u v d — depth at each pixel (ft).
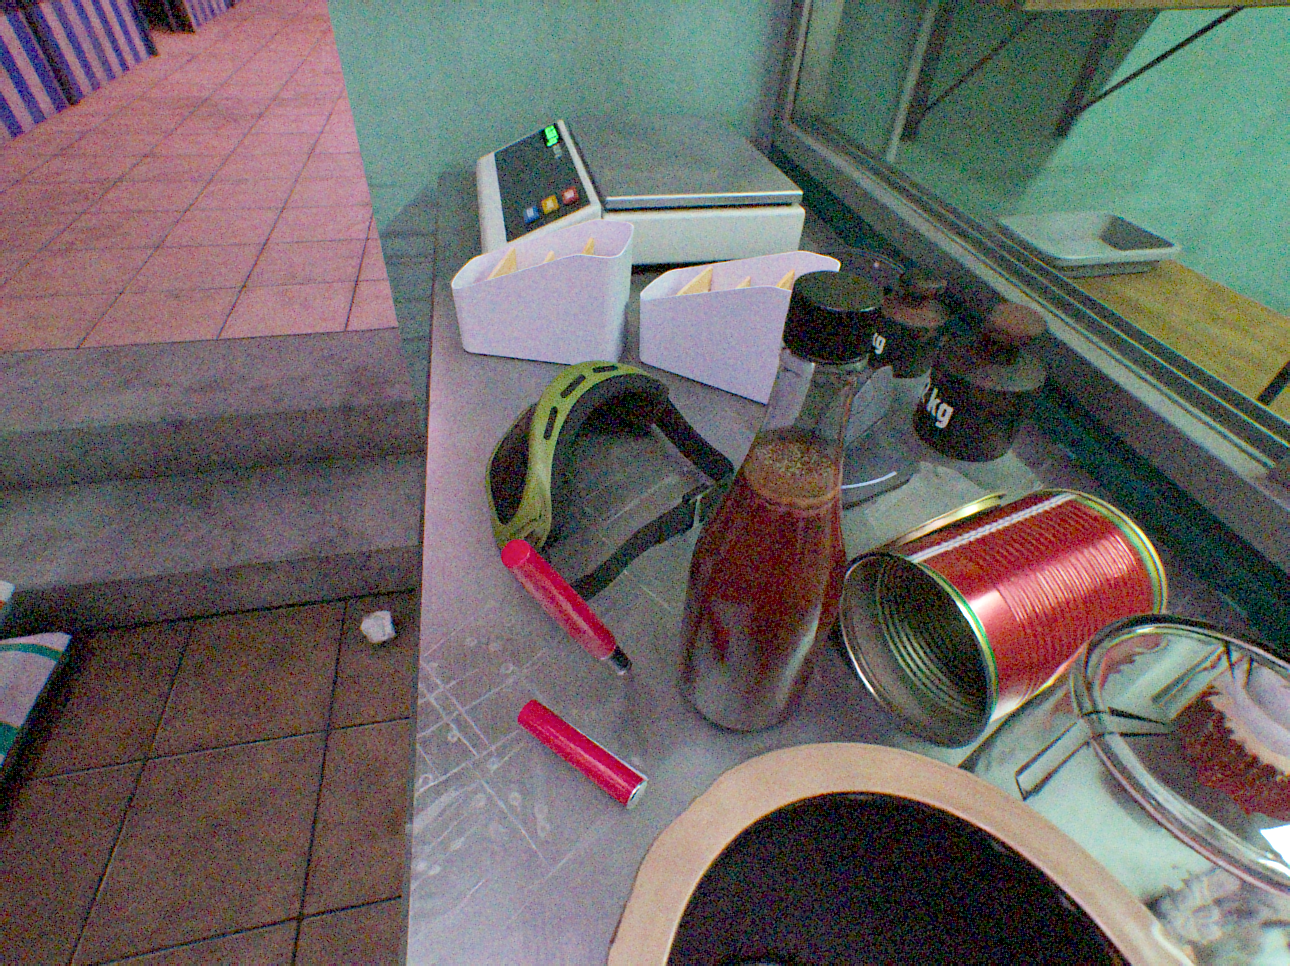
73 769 3.764
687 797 0.956
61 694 4.094
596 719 1.041
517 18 2.657
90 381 4.848
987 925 0.509
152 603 4.364
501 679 1.087
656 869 0.436
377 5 2.546
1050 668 0.913
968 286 1.886
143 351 5.168
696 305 1.608
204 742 3.896
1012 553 0.944
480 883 0.865
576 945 0.818
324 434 4.905
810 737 1.030
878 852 0.537
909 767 0.492
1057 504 1.043
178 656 4.310
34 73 9.310
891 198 2.281
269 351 5.231
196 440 4.730
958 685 1.085
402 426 4.993
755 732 1.034
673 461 1.509
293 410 4.724
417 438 5.091
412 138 2.865
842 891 0.603
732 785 0.478
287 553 4.345
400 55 2.662
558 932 0.828
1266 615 1.255
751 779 0.482
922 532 1.047
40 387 4.771
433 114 2.821
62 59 9.961
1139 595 0.969
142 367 5.005
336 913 3.282
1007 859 0.463
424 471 1.464
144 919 3.250
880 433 1.485
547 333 1.728
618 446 1.542
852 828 0.518
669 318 1.671
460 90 2.782
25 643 3.914
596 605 1.205
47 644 3.977
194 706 4.060
